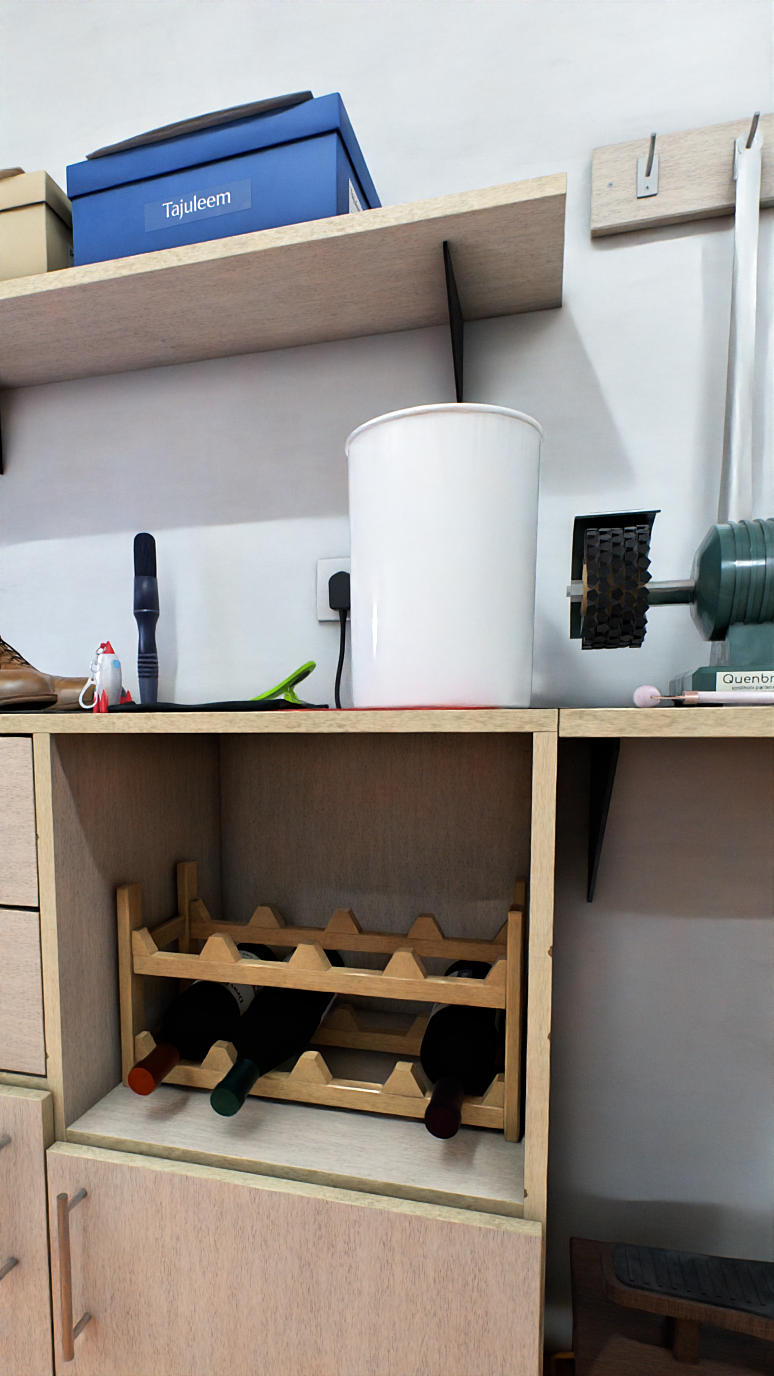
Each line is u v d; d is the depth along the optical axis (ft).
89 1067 2.588
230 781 3.573
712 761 3.028
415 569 2.311
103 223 2.855
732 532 2.318
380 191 3.177
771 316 2.835
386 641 2.387
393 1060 2.956
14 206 2.930
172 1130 2.455
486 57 3.020
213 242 2.692
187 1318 2.318
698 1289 2.355
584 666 3.127
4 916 2.448
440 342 3.167
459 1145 2.359
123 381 3.572
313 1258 2.181
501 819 3.244
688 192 2.816
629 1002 3.199
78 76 3.496
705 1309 2.296
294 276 2.803
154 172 2.761
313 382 3.327
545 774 1.946
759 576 2.260
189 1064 2.710
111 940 2.704
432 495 2.272
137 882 2.757
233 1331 2.277
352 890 3.456
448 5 3.041
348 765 3.408
